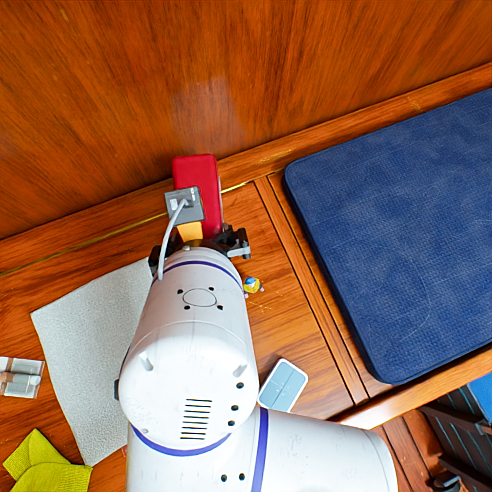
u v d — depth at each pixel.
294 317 0.630
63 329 0.614
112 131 0.513
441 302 0.588
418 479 1.052
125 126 0.515
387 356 0.569
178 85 0.481
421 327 0.578
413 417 1.097
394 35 0.568
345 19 0.491
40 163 0.515
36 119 0.438
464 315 0.586
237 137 0.667
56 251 0.654
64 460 0.555
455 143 0.670
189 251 0.346
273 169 0.706
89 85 0.423
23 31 0.336
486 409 0.919
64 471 0.552
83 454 0.561
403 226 0.622
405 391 0.580
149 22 0.378
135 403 0.225
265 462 0.283
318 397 0.595
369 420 0.567
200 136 0.615
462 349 0.576
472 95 0.707
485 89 0.715
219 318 0.246
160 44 0.409
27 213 0.621
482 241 0.615
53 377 0.591
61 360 0.599
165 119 0.536
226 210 0.682
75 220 0.671
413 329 0.578
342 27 0.503
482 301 0.592
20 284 0.637
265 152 0.716
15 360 0.601
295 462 0.285
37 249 0.655
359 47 0.560
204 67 0.469
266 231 0.672
